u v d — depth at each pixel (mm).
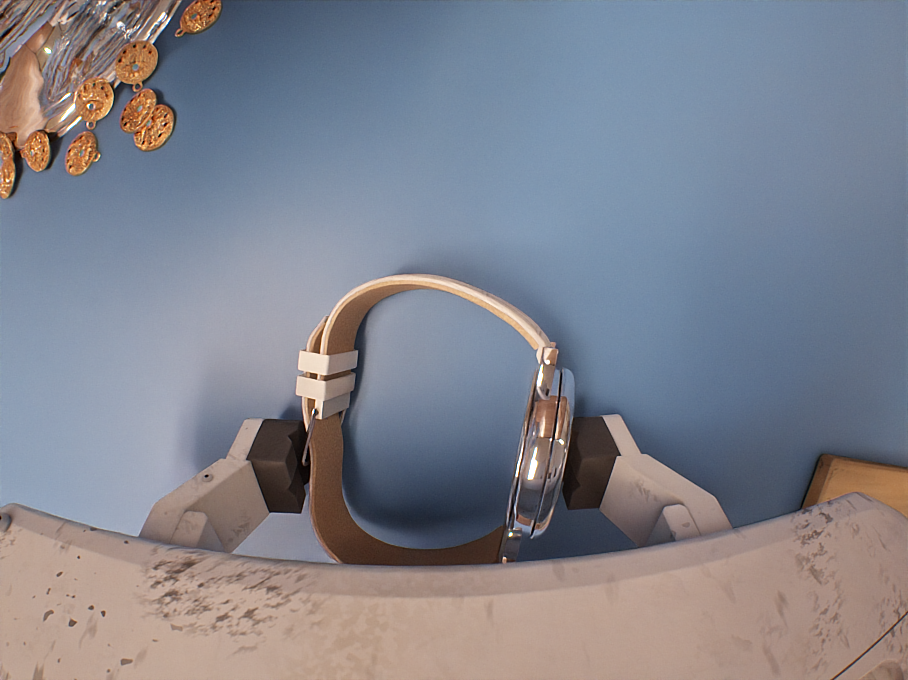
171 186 111
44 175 107
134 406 116
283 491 95
